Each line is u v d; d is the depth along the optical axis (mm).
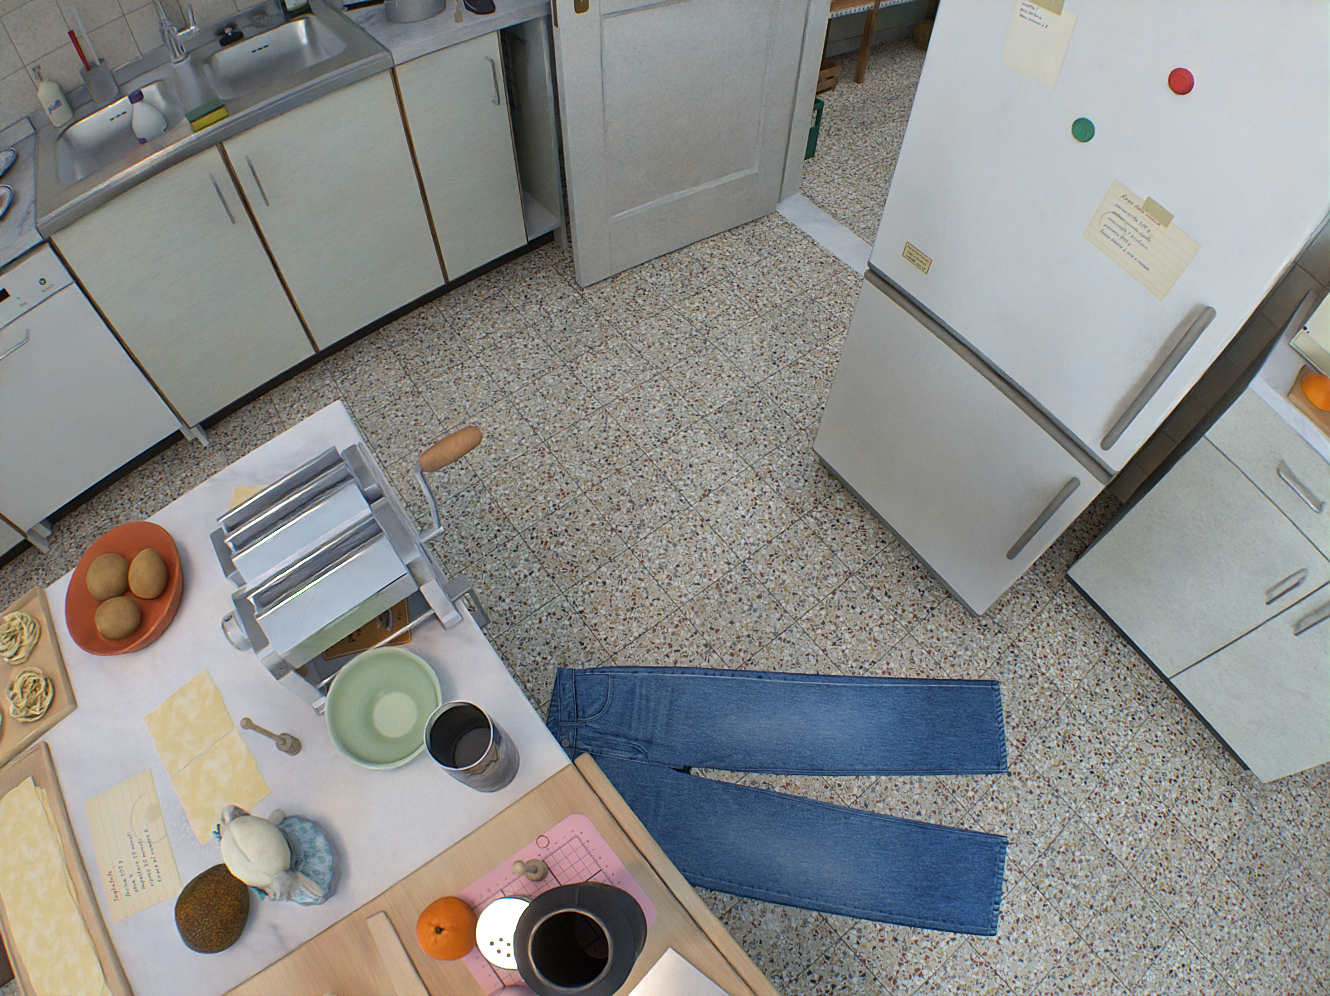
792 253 2376
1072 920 1308
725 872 1370
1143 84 703
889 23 3325
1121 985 1221
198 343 1630
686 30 1694
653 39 1665
